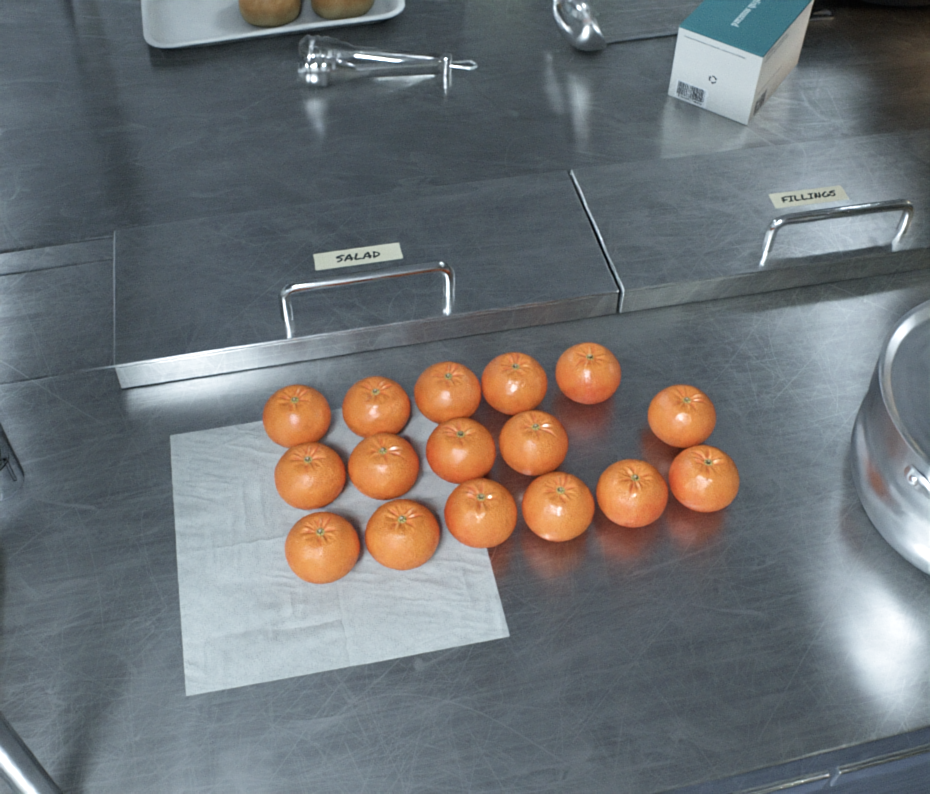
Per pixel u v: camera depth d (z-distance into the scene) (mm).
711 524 956
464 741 826
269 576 914
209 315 1061
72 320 1100
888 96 1381
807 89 1385
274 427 971
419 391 1001
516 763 815
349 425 988
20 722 826
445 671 863
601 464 997
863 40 1465
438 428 966
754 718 841
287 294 1031
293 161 1269
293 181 1245
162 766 807
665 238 1144
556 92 1366
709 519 960
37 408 1026
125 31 1446
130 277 1093
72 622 882
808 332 1108
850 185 1208
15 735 672
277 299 1076
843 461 1003
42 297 1121
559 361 1031
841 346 1096
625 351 1086
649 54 1427
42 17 1469
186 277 1094
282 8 1429
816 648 880
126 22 1460
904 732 834
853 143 1258
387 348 1083
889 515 891
